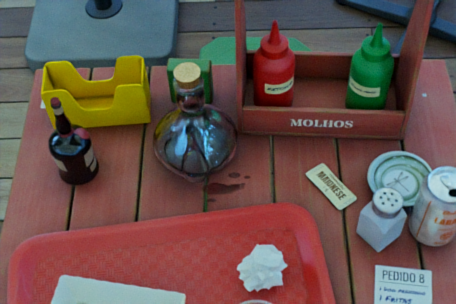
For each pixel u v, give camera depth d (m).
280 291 0.951
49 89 1.107
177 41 2.257
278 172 1.065
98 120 1.118
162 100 1.157
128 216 1.033
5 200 1.937
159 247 0.998
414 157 1.043
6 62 2.239
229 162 1.080
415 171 1.043
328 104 1.126
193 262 0.982
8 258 1.002
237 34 0.960
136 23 2.206
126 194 1.055
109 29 2.196
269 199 1.039
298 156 1.081
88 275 0.977
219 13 2.322
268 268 0.925
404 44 1.064
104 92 1.153
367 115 1.045
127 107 1.096
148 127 1.126
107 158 1.095
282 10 2.316
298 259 0.977
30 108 1.161
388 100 1.126
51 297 0.961
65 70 1.104
